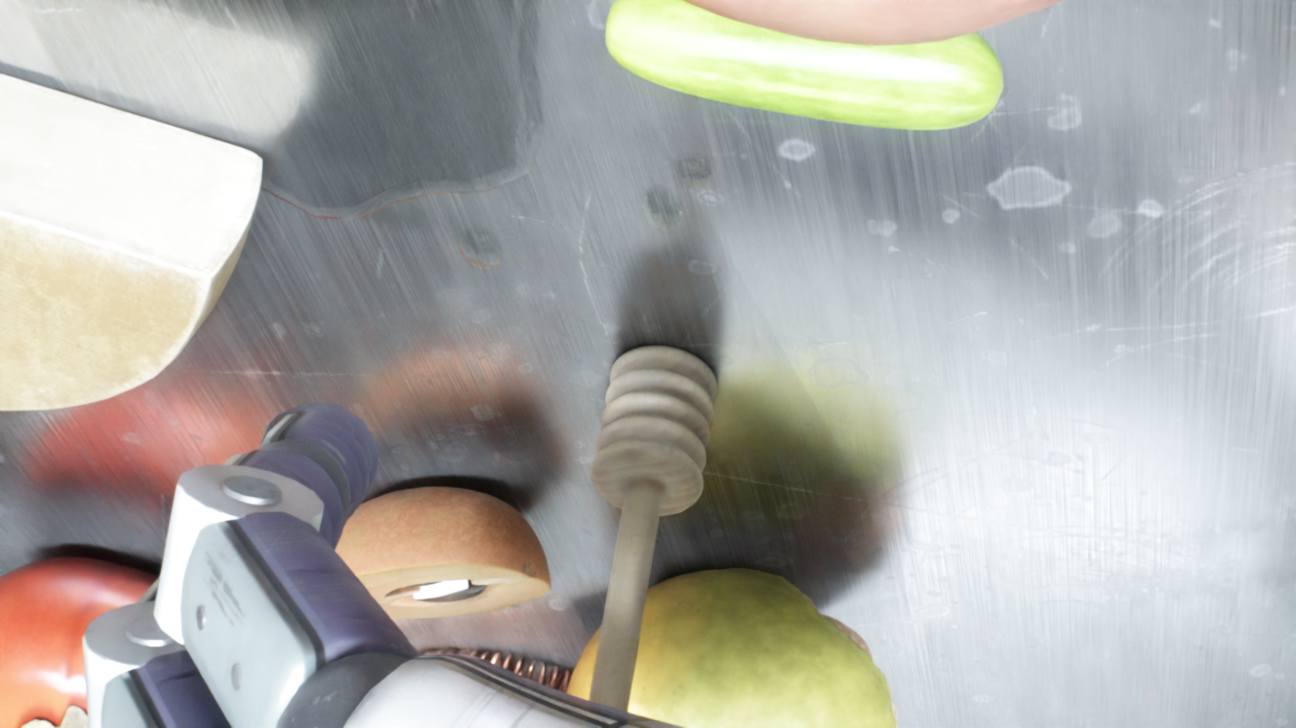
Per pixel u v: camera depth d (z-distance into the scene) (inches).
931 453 12.24
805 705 12.32
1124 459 11.96
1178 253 10.28
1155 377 11.22
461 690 4.42
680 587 13.17
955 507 12.72
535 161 10.51
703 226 10.75
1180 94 9.30
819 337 11.42
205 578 5.31
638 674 12.71
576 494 13.32
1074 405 11.58
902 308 11.07
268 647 4.82
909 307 11.05
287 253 11.55
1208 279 10.42
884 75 8.67
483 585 13.03
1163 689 14.41
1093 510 12.50
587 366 12.04
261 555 5.25
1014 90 9.49
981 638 14.14
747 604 12.79
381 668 4.69
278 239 11.44
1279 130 9.38
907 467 12.41
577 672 13.42
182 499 5.59
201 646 5.29
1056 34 9.12
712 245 10.87
